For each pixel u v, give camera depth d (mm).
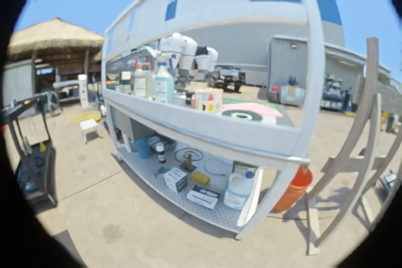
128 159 871
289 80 4290
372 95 187
